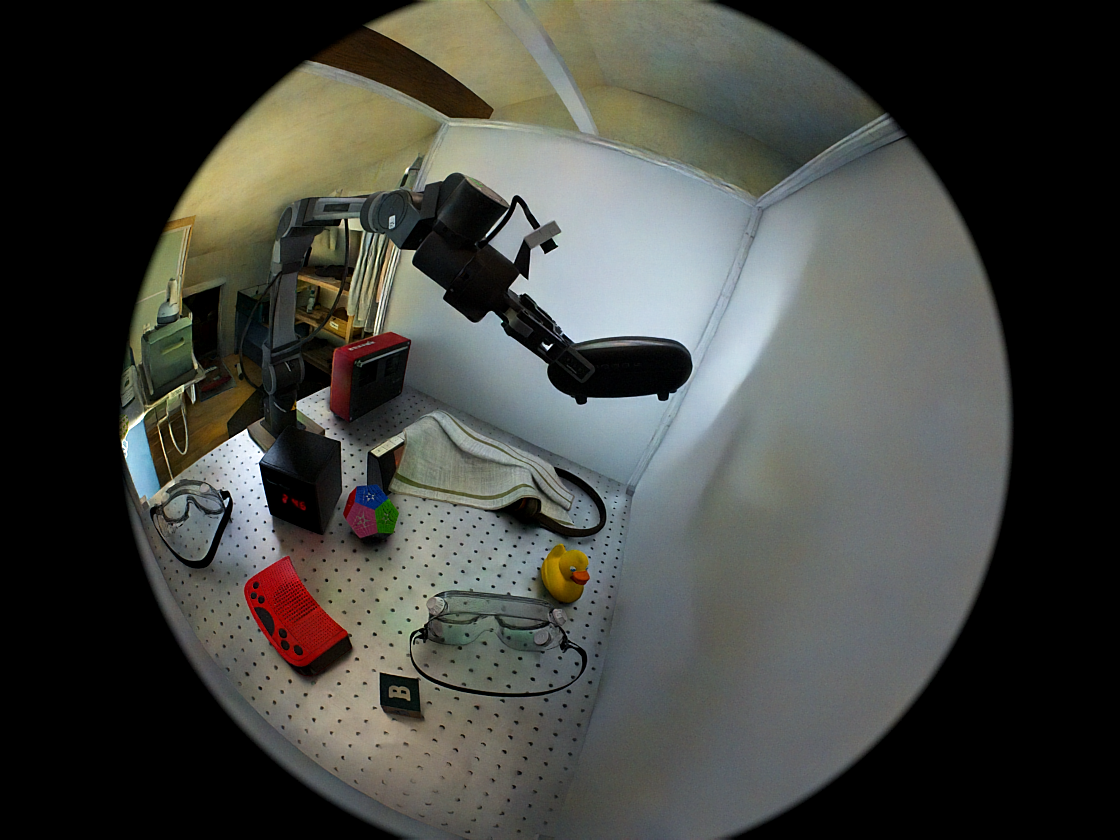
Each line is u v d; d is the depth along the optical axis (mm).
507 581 512
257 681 171
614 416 819
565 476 799
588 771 231
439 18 384
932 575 64
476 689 333
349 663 285
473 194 269
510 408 870
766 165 1186
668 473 617
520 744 277
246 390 1742
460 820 140
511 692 345
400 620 378
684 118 1186
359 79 271
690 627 272
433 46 576
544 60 270
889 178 121
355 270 1324
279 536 378
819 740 64
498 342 815
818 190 286
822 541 165
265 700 156
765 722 111
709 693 181
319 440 449
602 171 617
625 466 859
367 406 729
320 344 1997
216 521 311
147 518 174
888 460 129
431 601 347
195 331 1649
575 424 848
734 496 324
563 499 723
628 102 1207
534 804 193
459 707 301
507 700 333
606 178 622
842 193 219
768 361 362
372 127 1091
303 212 325
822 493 186
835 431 195
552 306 757
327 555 404
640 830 92
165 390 382
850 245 209
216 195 671
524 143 618
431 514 572
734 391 446
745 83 672
